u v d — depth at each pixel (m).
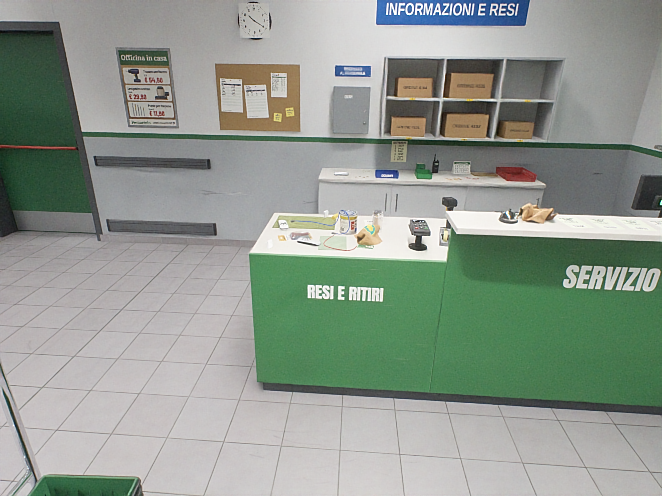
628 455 2.080
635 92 3.699
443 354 2.257
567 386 2.278
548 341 2.179
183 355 2.776
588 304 2.081
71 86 4.032
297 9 3.644
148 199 4.428
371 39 3.692
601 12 3.488
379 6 3.584
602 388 2.266
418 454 2.069
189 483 1.905
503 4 3.512
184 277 3.849
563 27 3.549
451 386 2.335
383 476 1.952
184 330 3.049
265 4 3.612
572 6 3.487
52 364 2.672
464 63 3.710
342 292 2.157
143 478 1.925
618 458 2.063
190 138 4.146
